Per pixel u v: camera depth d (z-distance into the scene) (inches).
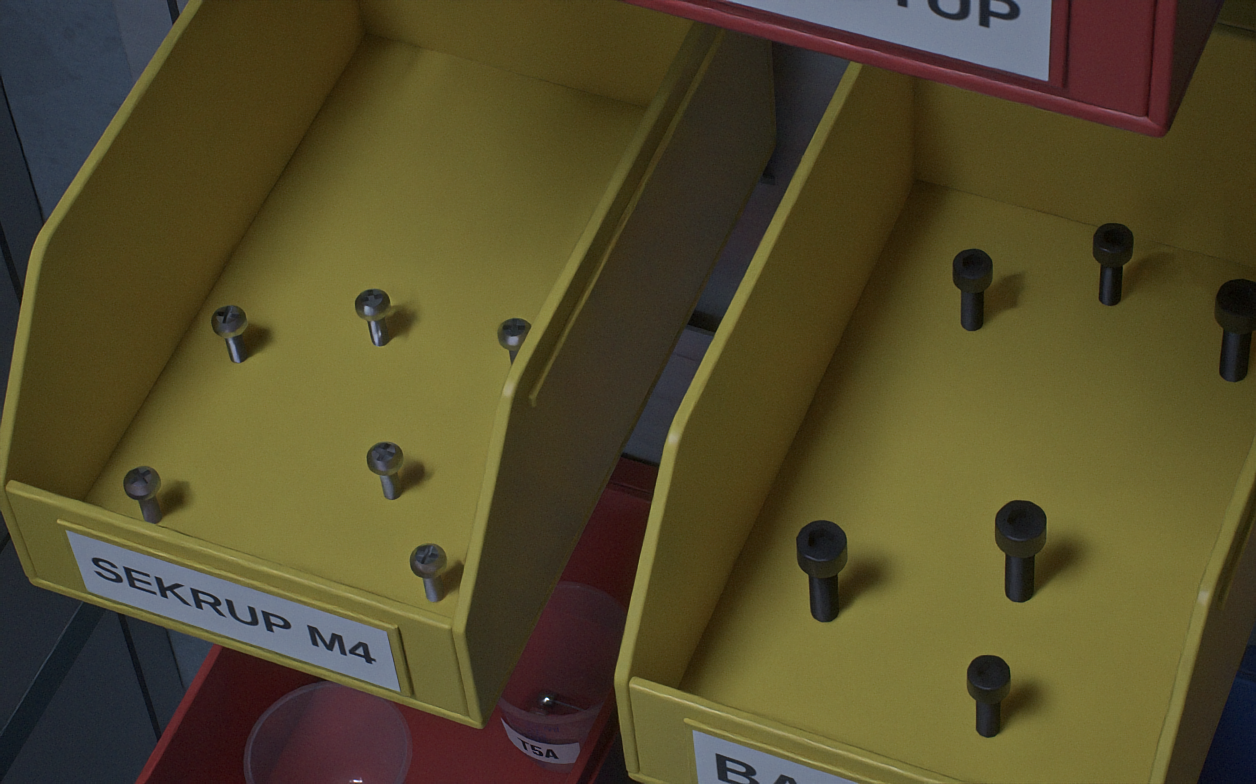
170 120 28.44
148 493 28.23
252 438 29.16
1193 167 28.70
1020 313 29.33
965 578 27.77
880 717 27.05
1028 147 29.34
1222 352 28.50
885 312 29.44
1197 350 28.95
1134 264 29.55
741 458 27.23
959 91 29.12
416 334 29.69
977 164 29.78
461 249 30.22
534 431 26.51
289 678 37.20
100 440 28.86
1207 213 29.09
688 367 34.66
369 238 30.37
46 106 36.54
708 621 27.66
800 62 30.43
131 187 28.10
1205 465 28.25
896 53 19.32
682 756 26.38
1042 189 29.70
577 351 26.97
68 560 27.95
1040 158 29.39
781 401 27.94
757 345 26.75
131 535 27.16
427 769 37.37
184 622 27.88
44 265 27.03
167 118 28.37
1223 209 28.97
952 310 29.40
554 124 31.01
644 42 30.29
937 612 27.59
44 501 27.32
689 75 27.76
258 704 36.56
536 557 27.44
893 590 27.75
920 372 29.03
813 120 30.96
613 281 27.36
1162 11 18.22
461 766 37.36
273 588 26.84
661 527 25.59
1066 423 28.61
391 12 31.42
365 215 30.54
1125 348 29.02
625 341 28.10
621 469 36.12
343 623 26.77
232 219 30.14
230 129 29.59
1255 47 27.30
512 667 27.65
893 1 18.90
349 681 27.67
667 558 25.97
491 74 31.43
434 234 30.34
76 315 27.80
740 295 26.12
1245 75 27.60
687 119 28.04
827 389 29.00
